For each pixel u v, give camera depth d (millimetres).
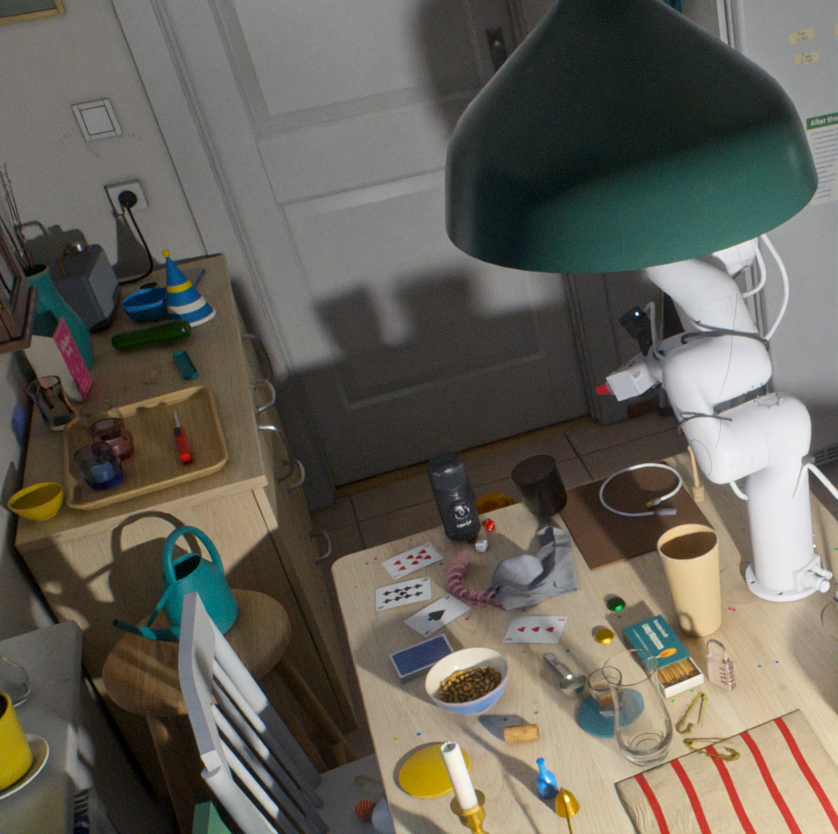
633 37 946
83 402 2494
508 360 3705
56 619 2239
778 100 1001
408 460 3733
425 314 3520
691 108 939
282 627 2119
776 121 984
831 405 3357
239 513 2230
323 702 2516
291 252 3280
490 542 2071
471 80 3243
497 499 3413
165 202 3027
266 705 1932
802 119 2886
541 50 958
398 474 3718
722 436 1680
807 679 1726
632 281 3640
